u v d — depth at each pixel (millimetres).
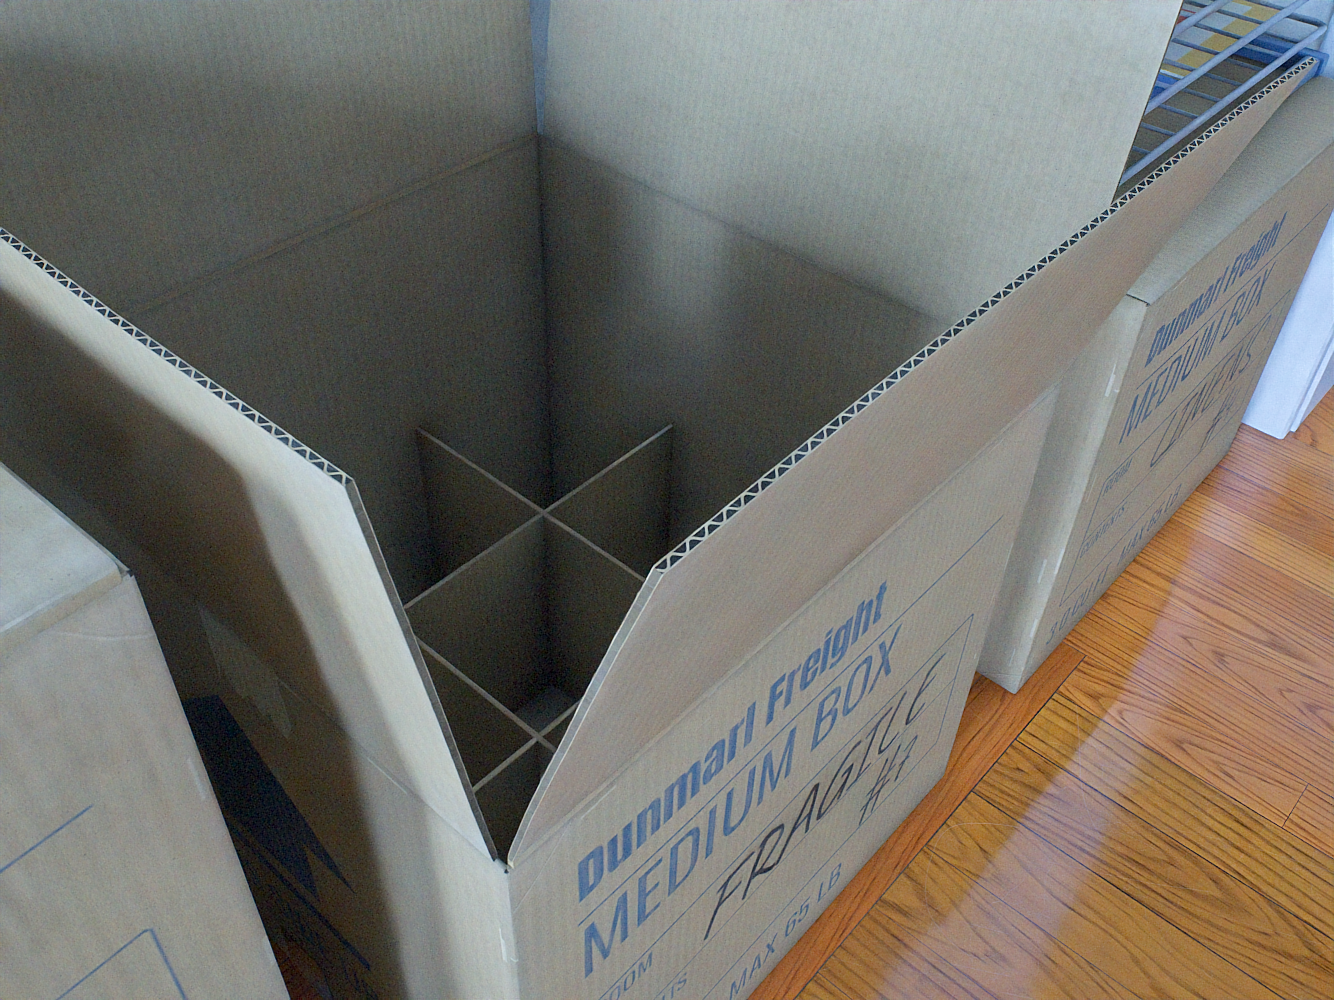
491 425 1090
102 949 382
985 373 493
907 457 494
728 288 904
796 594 540
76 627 317
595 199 955
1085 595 1115
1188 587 1190
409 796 522
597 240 978
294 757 615
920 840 974
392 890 615
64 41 664
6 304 473
